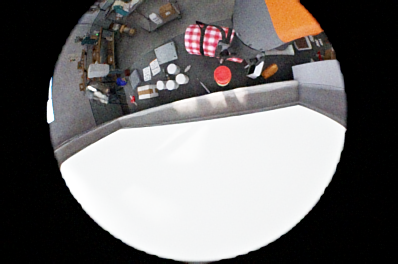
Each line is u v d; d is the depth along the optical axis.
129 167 0.242
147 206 0.111
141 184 0.171
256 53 0.142
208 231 0.062
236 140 0.287
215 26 0.380
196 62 0.658
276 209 0.057
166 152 0.314
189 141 0.363
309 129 0.168
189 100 0.599
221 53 0.235
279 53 0.440
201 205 0.113
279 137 0.217
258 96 0.468
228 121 0.466
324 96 0.160
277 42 0.074
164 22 1.243
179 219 0.088
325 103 0.158
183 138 0.401
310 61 0.338
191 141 0.359
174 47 0.620
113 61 1.837
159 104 0.873
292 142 0.171
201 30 0.391
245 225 0.056
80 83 1.070
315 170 0.060
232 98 0.518
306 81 0.277
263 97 0.460
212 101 0.558
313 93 0.239
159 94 0.839
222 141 0.306
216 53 0.221
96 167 0.220
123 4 0.492
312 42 0.246
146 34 1.545
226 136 0.330
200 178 0.178
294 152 0.140
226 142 0.293
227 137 0.322
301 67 0.285
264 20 0.051
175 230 0.066
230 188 0.135
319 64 0.142
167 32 1.428
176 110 0.650
